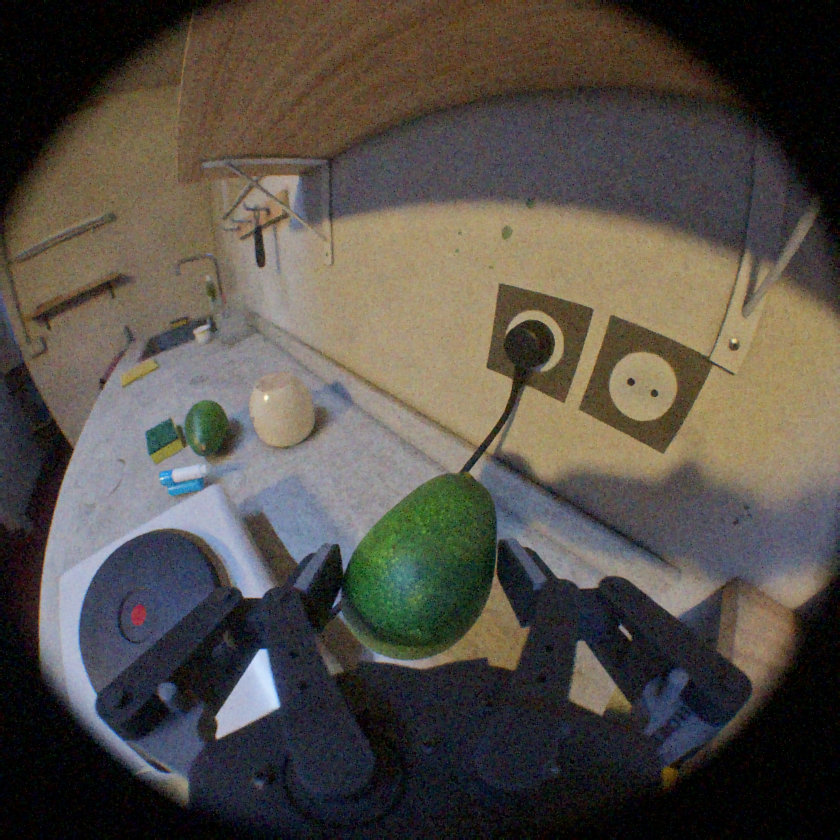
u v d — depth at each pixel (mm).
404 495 288
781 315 52
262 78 67
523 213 150
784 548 59
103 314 799
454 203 183
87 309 706
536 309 179
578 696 108
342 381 434
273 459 322
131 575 103
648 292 116
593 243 128
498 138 128
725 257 69
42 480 842
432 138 160
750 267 57
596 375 165
